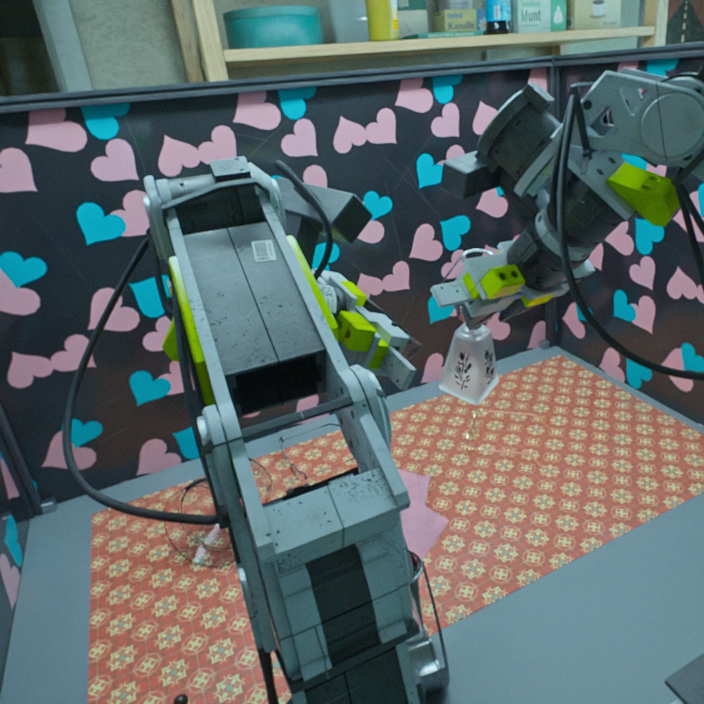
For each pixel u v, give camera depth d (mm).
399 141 1088
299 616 261
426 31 1424
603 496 922
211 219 364
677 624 708
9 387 915
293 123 989
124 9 1302
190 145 926
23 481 951
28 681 701
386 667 315
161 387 1026
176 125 908
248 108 949
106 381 980
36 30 5950
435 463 1031
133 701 668
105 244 914
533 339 1407
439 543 856
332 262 1102
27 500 963
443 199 1171
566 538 847
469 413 1172
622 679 650
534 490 947
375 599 274
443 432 1118
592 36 1361
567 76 1166
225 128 942
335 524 234
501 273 505
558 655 682
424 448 1075
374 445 258
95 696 677
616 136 419
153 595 807
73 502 1007
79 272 910
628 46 1927
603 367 1286
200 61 1346
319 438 1130
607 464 994
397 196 1122
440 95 1097
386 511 240
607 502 909
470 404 1203
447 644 706
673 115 395
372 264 1142
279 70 1483
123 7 1300
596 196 444
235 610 773
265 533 225
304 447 1106
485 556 827
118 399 998
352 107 1027
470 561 821
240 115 947
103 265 922
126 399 1004
